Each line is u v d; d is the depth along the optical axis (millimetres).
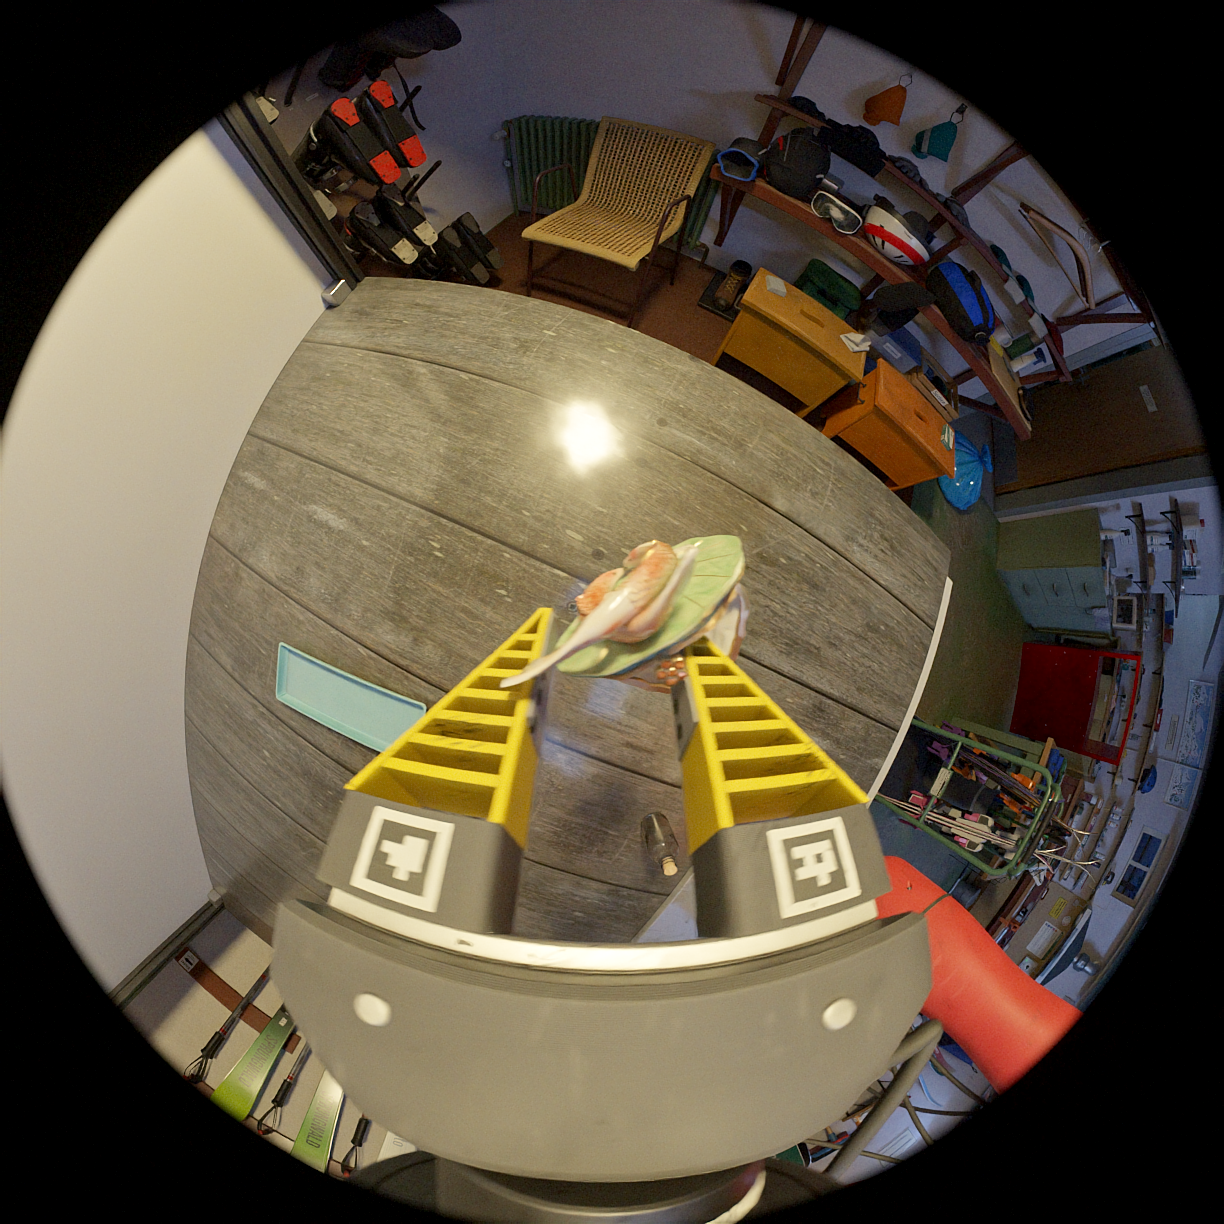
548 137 548
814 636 425
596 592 117
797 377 997
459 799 71
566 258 1153
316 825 382
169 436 196
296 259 218
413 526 384
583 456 396
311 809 381
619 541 402
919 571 440
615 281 1177
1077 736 783
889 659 439
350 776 386
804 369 940
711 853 58
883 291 568
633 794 414
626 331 393
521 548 395
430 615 389
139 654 230
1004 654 1451
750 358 1037
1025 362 440
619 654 93
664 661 90
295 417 359
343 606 380
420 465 381
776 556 417
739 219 850
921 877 210
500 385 385
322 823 383
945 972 89
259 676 369
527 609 397
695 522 408
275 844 374
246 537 360
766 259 1013
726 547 104
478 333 378
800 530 419
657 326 1199
